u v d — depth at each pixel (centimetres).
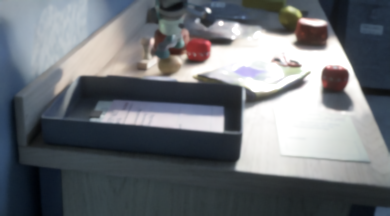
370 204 74.2
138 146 87.8
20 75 93.9
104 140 89.6
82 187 95.4
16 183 96.9
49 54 105.5
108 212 95.3
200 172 83.2
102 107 104.0
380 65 334.4
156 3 111.2
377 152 82.5
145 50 129.5
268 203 83.2
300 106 103.0
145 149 87.6
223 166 82.4
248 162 83.0
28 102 92.4
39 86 96.2
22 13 92.1
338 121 94.7
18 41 91.8
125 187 92.1
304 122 95.3
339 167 79.0
